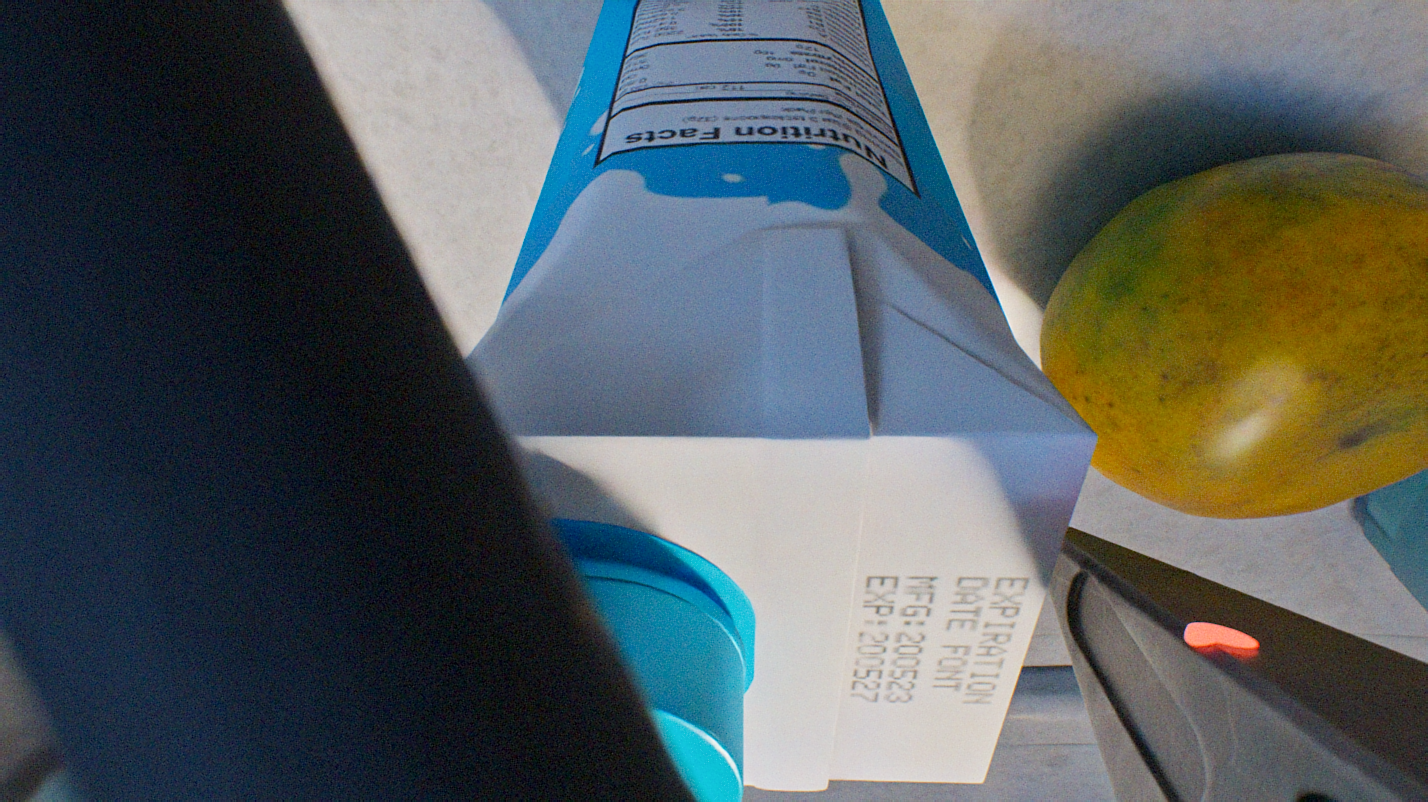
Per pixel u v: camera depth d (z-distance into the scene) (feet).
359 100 0.651
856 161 0.353
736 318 0.274
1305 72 0.631
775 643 0.299
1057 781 1.221
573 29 0.617
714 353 0.264
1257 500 0.595
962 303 0.290
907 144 0.418
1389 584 0.956
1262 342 0.519
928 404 0.255
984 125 0.655
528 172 0.682
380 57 0.631
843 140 0.364
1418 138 0.662
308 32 0.622
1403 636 1.005
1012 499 0.262
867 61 0.478
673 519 0.267
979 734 0.339
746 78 0.410
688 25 0.471
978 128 0.656
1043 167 0.674
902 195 0.357
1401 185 0.535
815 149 0.353
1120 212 0.629
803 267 0.289
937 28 0.613
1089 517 0.907
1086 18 0.608
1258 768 0.205
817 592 0.281
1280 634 0.242
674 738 0.249
